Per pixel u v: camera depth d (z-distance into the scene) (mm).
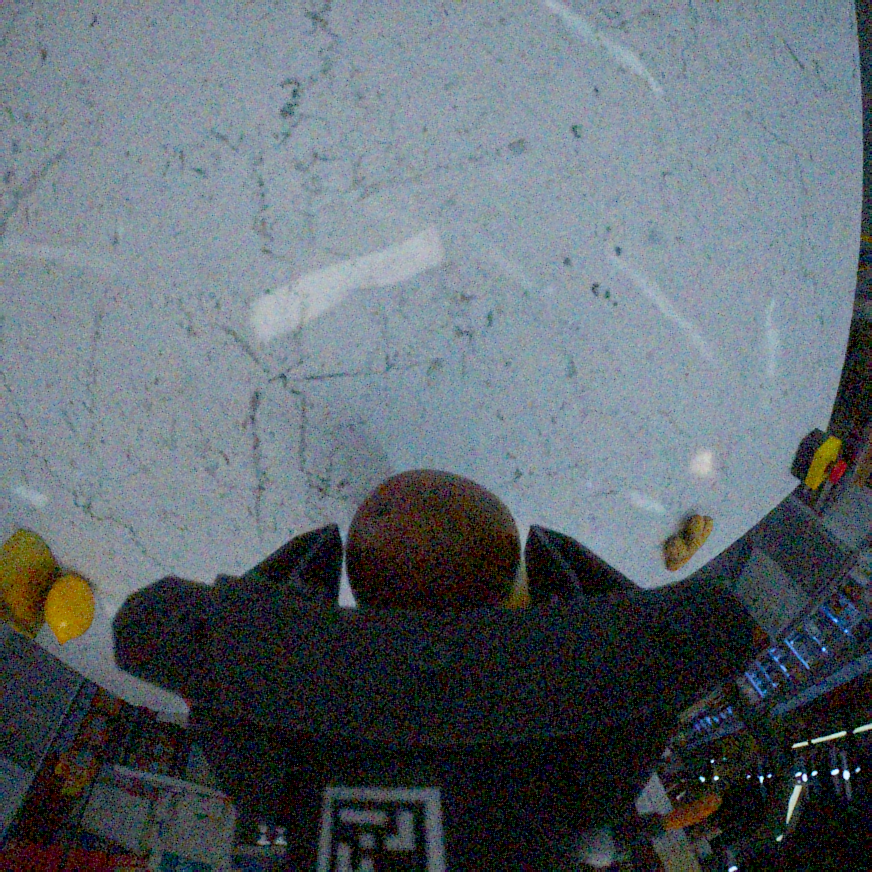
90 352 136
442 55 97
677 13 72
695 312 193
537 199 148
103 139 77
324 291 158
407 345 180
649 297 184
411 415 200
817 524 1104
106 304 126
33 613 154
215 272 139
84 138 72
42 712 677
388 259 156
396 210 143
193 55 69
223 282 143
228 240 133
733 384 232
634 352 202
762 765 2890
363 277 158
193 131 95
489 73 105
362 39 86
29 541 169
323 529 108
